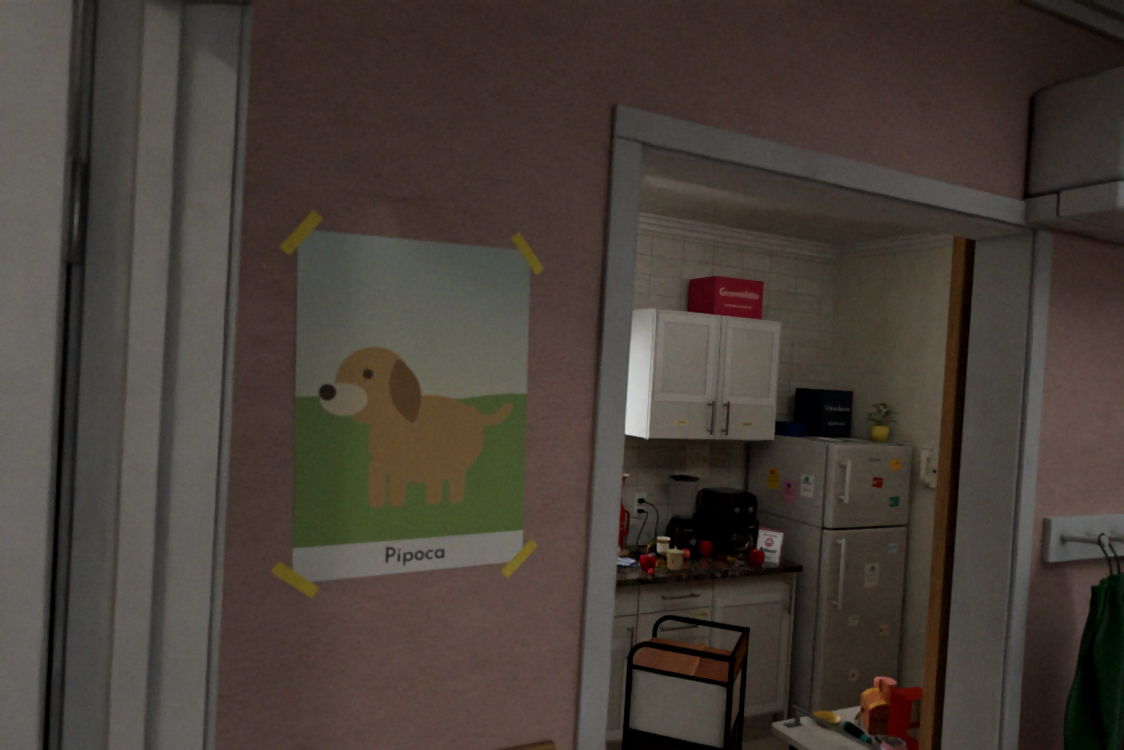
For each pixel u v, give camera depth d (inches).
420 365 39.71
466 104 40.25
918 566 162.50
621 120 43.90
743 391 159.10
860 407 177.67
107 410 28.95
